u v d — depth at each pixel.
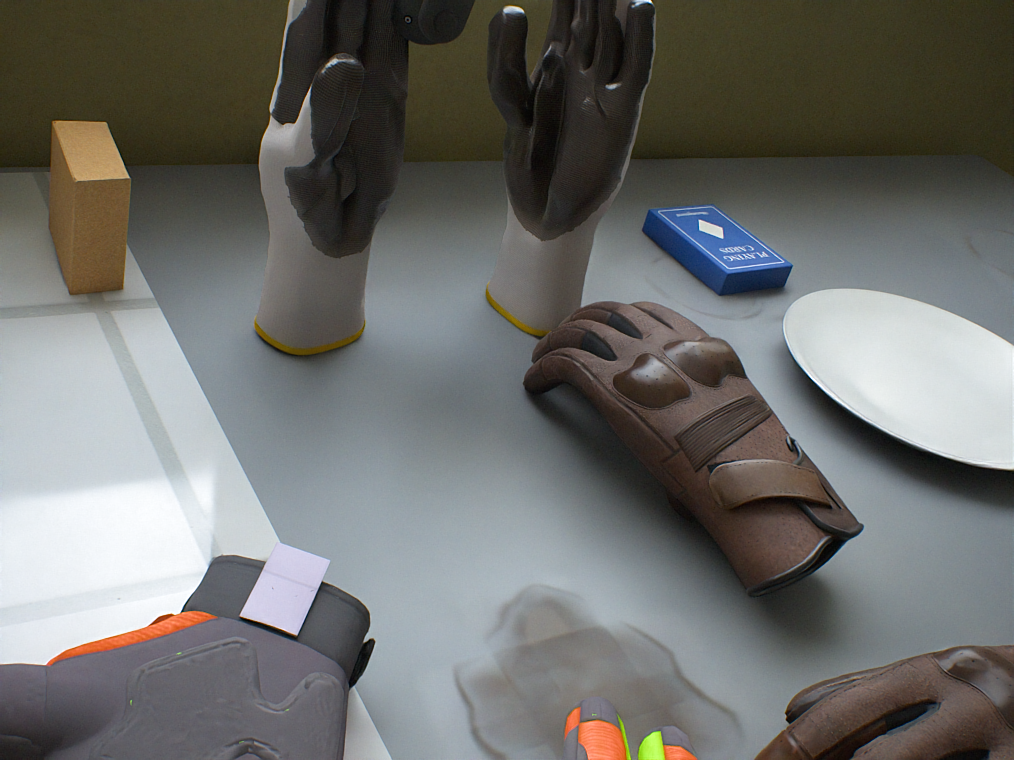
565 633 0.544
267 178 0.608
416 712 0.489
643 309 0.700
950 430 0.761
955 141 1.259
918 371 0.816
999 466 0.714
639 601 0.574
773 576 0.566
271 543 0.546
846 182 1.097
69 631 0.479
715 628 0.571
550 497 0.623
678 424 0.608
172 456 0.579
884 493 0.697
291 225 0.622
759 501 0.586
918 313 0.868
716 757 0.506
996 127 1.278
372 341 0.704
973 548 0.673
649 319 0.674
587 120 0.681
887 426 0.740
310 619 0.463
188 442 0.590
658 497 0.644
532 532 0.597
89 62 0.781
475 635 0.531
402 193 0.871
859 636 0.590
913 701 0.476
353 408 0.647
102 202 0.646
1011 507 0.716
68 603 0.491
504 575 0.567
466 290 0.778
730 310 0.840
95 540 0.523
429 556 0.566
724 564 0.611
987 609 0.630
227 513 0.555
